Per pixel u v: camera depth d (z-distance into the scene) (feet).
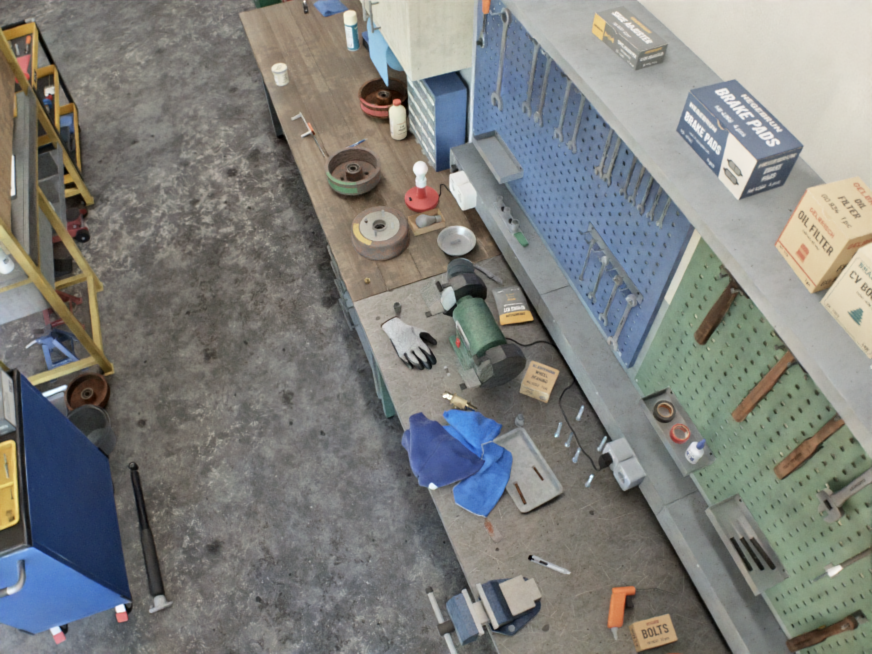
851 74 3.237
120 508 9.713
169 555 9.330
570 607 6.191
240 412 10.634
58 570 6.942
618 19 4.237
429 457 6.997
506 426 7.261
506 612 5.764
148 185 13.567
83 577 7.323
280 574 9.203
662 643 5.830
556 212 7.167
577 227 6.806
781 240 3.274
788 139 3.362
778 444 4.743
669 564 6.401
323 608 8.946
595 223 6.407
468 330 7.216
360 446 10.306
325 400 10.754
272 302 11.848
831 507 4.184
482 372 6.993
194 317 11.673
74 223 12.483
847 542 4.286
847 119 3.364
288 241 12.643
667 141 3.774
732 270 3.333
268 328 11.535
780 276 3.221
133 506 9.734
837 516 4.141
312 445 10.314
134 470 9.937
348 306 10.614
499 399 7.445
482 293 7.615
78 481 8.154
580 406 7.390
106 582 7.871
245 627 8.789
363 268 8.492
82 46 16.618
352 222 8.650
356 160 9.434
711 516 5.408
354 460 10.176
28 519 6.440
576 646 5.989
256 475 10.034
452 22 7.568
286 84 10.660
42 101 11.490
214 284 12.085
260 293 11.958
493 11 6.951
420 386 7.542
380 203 9.126
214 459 10.176
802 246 3.134
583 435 7.194
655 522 6.643
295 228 12.826
